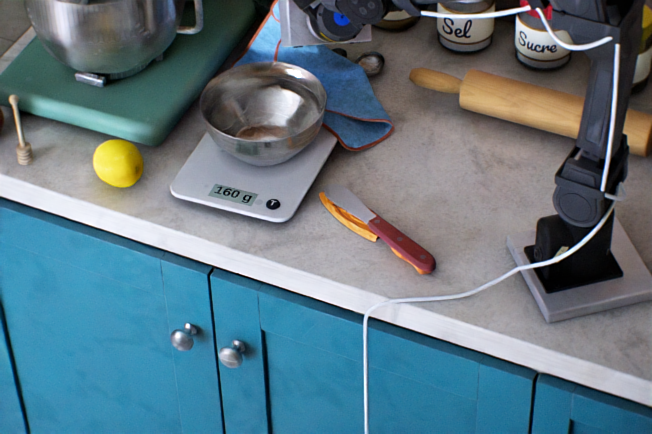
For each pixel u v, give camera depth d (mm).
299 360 2267
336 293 2100
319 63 2313
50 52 2284
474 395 2142
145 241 2204
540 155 2253
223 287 2228
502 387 2108
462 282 2084
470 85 2287
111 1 2408
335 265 2112
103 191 2225
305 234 2154
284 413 2357
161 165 2260
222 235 2157
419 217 2172
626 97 1891
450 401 2182
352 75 2362
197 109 2344
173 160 2267
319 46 2285
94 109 2288
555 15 1813
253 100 2282
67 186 2235
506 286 2077
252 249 2137
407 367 2165
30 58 2375
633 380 1964
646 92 2345
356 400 2267
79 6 2183
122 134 2277
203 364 2355
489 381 2112
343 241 2143
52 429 2658
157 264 2260
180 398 2432
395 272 2100
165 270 2260
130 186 2231
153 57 2288
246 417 2389
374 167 2245
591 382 1998
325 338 2201
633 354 1988
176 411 2472
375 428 2288
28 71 2353
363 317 2163
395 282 2087
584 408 2066
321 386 2282
